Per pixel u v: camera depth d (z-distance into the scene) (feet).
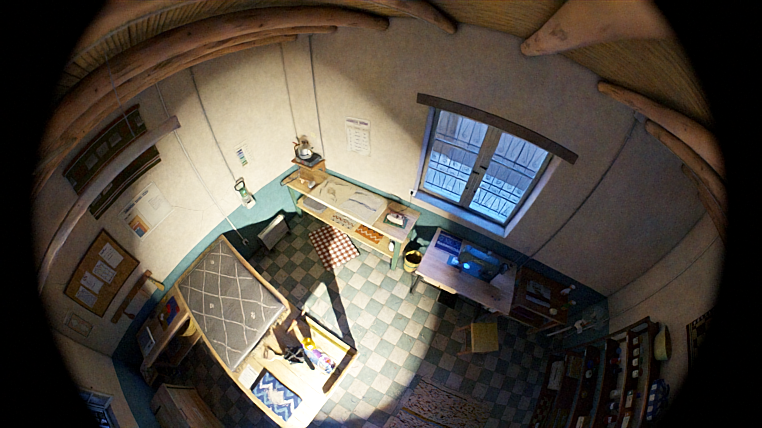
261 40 3.933
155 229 4.045
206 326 4.300
